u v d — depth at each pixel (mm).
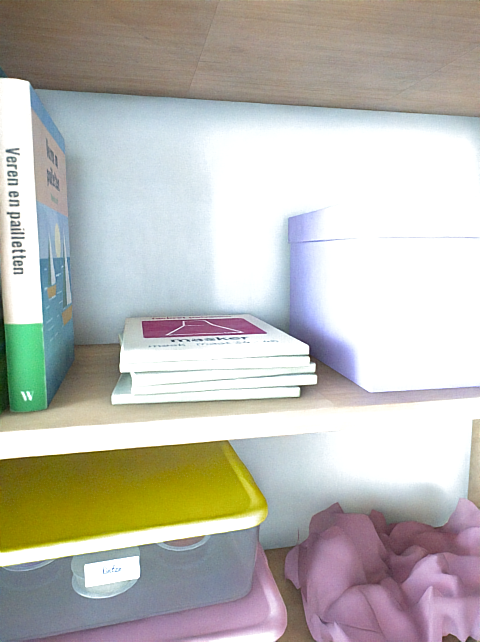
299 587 646
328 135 697
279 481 752
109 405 398
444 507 823
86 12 416
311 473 762
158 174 655
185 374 397
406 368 435
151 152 649
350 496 782
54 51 496
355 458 775
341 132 700
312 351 585
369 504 791
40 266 377
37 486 515
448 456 811
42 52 499
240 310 703
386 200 408
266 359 410
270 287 708
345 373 485
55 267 449
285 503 759
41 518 453
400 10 413
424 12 417
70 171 631
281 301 715
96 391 438
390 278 421
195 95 636
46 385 387
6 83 349
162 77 570
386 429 780
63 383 465
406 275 423
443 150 737
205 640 426
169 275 675
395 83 592
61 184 504
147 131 645
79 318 658
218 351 403
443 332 437
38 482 524
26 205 363
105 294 661
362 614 534
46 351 392
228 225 684
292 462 752
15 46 484
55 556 408
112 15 421
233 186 678
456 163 744
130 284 666
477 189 758
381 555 659
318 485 767
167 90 616
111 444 356
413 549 635
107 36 462
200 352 400
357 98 650
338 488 775
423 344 435
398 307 426
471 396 421
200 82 587
